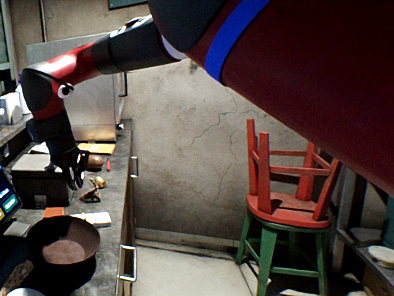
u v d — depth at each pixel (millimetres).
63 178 706
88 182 992
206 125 1590
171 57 450
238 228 1672
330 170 1168
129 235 1492
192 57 251
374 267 1196
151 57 470
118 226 729
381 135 142
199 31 225
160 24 276
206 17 218
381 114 140
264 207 1330
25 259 655
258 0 187
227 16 205
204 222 1741
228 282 1529
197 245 1796
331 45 155
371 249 1217
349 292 1396
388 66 137
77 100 1366
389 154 141
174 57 448
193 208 1745
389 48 138
